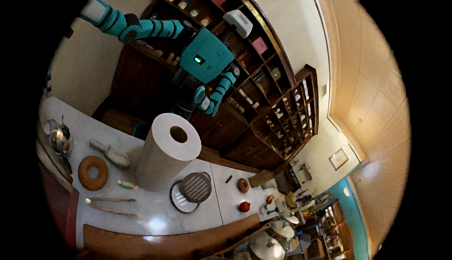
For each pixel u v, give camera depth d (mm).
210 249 273
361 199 2052
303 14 731
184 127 250
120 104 1001
